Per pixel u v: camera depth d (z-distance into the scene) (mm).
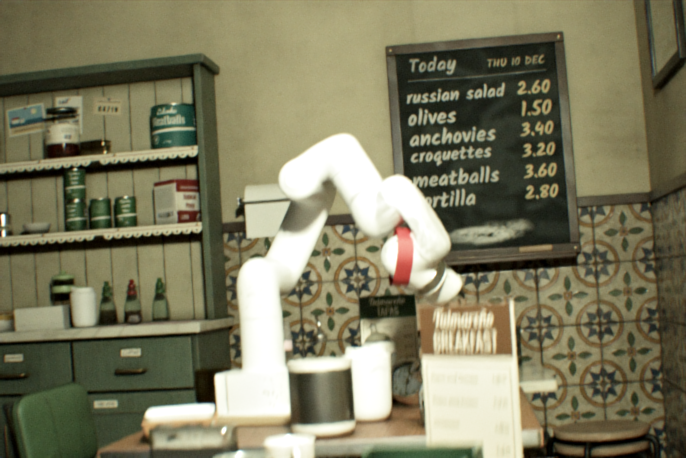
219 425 1343
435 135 3701
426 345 1028
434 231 1921
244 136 3814
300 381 1726
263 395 1978
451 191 3687
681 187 3007
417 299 3713
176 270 3801
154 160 3763
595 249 3641
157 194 3703
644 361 3605
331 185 2078
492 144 3675
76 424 2171
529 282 3666
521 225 3652
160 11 3872
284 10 3813
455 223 3681
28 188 3886
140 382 3352
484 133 3679
